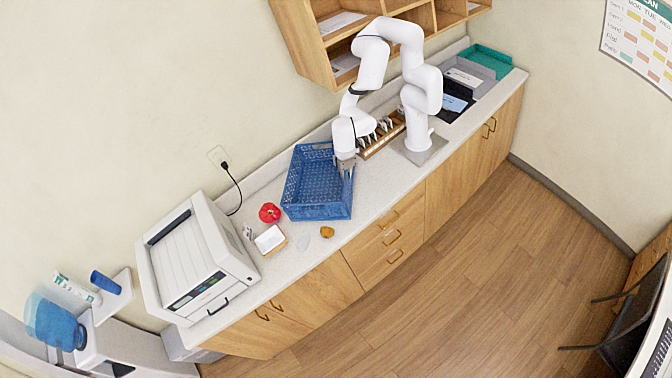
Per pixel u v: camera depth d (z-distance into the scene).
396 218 1.193
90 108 0.713
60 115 0.636
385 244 1.322
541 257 1.483
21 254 0.663
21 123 0.517
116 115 0.796
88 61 0.625
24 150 0.565
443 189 1.447
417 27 0.783
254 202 1.306
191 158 1.091
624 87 0.780
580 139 1.275
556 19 0.975
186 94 0.935
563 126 1.366
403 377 1.315
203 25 0.825
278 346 1.435
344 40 1.188
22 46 0.396
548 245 1.510
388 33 0.828
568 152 1.425
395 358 1.412
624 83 0.769
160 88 0.858
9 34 0.325
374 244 1.304
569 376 0.865
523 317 1.289
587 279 1.217
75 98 0.653
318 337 1.629
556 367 0.960
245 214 1.274
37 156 0.620
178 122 0.974
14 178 0.559
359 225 1.083
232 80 1.017
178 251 0.957
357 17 0.936
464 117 1.291
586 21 0.800
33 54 0.449
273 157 1.348
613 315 0.937
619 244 1.183
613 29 0.662
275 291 0.995
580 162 1.354
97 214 0.914
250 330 1.131
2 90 0.397
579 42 0.926
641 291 0.556
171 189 1.103
